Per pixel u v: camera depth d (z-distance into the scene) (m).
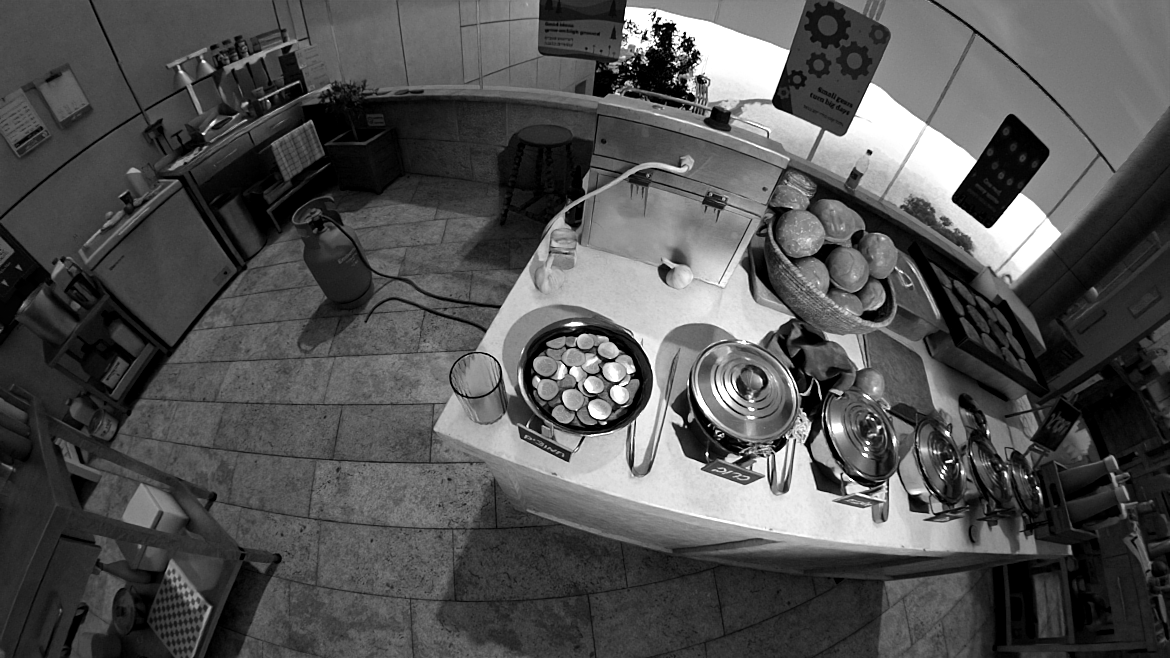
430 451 1.239
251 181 1.947
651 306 0.620
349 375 1.389
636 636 0.886
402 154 2.342
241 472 1.039
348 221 2.073
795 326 0.613
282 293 1.651
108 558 0.564
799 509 0.409
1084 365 0.955
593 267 0.670
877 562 0.620
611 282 0.649
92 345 0.800
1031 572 0.617
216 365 1.319
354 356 1.450
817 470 0.445
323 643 0.734
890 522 0.382
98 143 0.654
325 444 1.189
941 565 0.572
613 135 0.490
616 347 0.492
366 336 1.521
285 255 1.852
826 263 0.568
